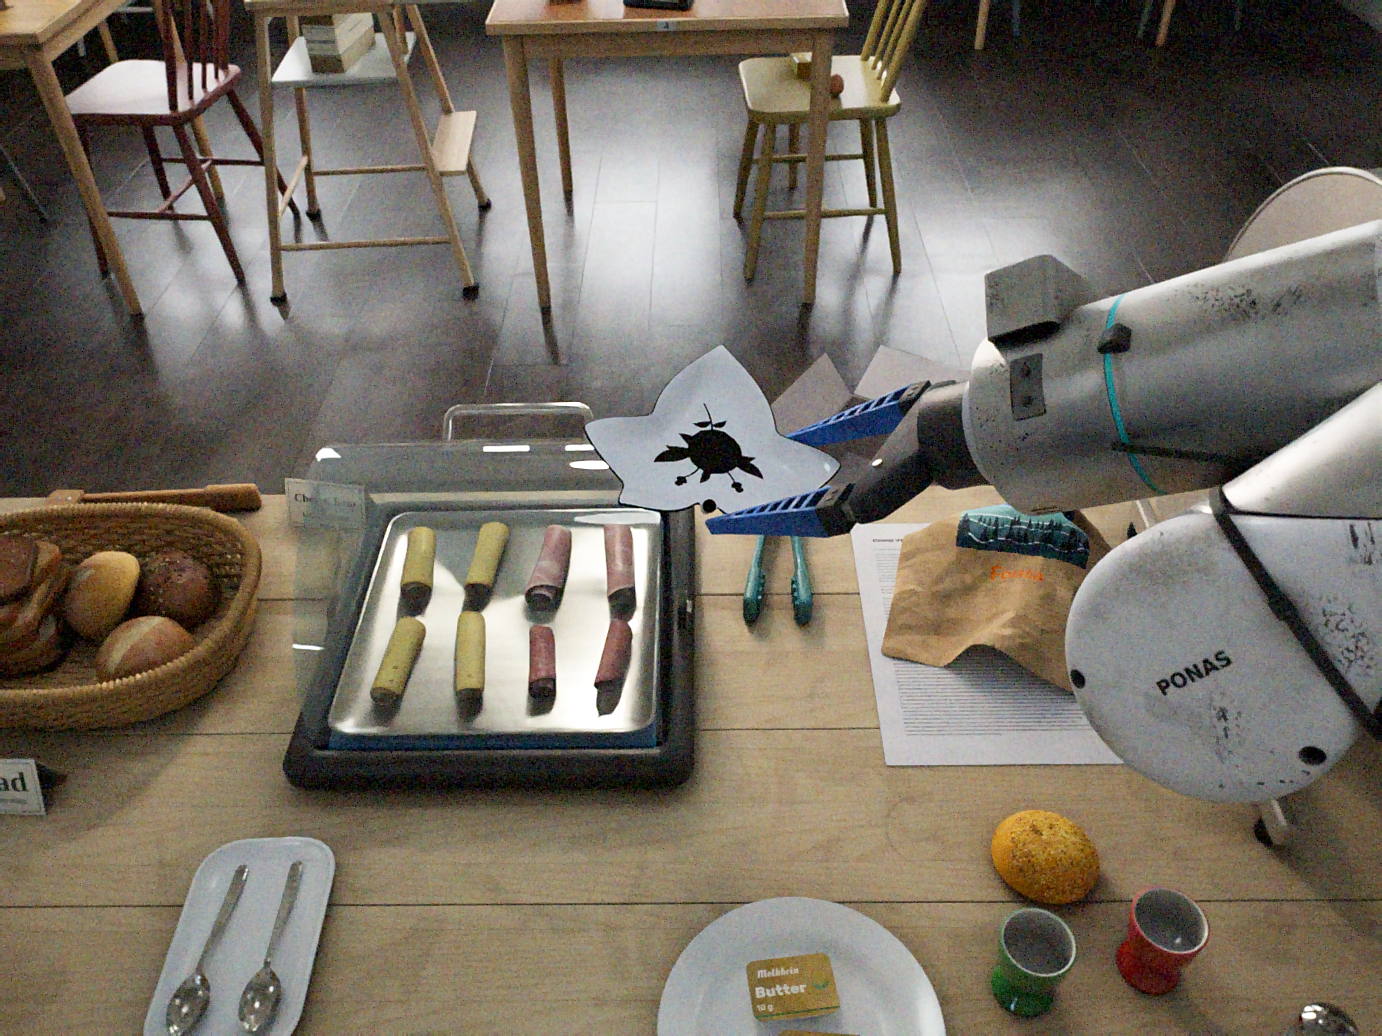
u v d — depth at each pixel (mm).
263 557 1128
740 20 2484
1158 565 384
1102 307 525
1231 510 392
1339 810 879
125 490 2461
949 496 1175
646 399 2675
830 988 759
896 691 978
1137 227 3270
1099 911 820
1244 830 867
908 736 941
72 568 1113
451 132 3110
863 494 587
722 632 1036
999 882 839
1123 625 395
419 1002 780
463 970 797
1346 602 348
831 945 792
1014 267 548
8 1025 775
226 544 1081
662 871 852
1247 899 824
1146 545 389
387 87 4252
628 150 3764
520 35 2544
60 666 1019
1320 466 368
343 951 810
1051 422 523
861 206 3413
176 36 3238
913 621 1024
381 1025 769
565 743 913
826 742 940
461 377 2764
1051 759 920
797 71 2965
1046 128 3822
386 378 2768
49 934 825
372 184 3609
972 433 570
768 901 812
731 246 3240
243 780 924
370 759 893
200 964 785
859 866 852
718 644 1025
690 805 896
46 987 794
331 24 2740
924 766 919
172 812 902
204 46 2938
